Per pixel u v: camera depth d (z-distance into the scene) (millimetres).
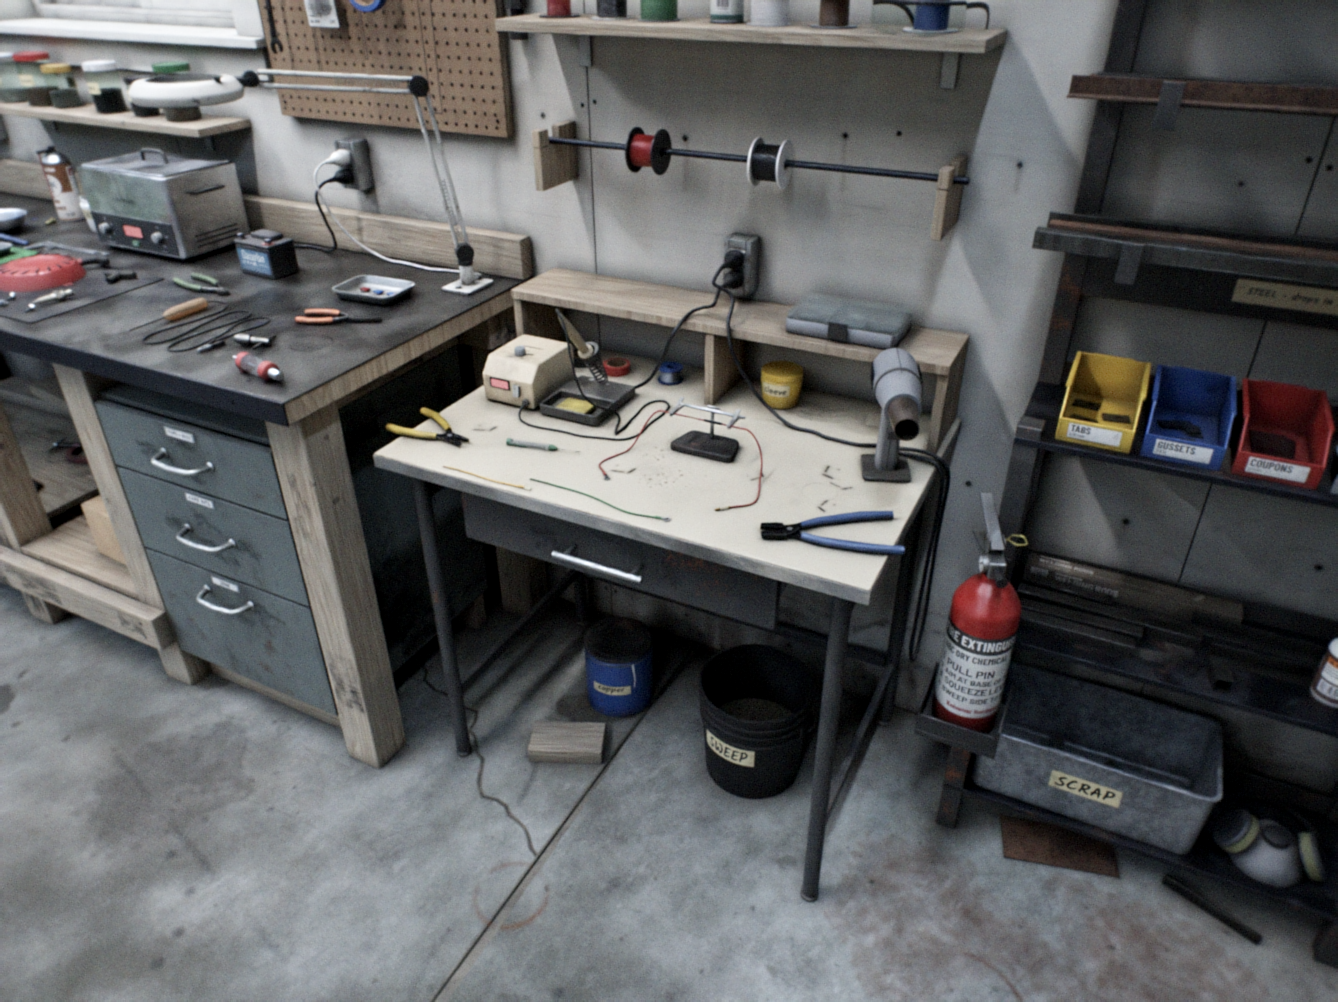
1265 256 1224
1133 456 1396
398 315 1862
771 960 1654
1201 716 1770
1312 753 1771
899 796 1964
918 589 2000
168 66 2135
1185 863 1680
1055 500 1769
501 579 2449
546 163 1799
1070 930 1701
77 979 1630
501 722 2152
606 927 1710
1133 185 1471
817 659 2218
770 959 1656
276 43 2008
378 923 1719
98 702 2214
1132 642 1577
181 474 1767
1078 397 1562
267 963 1653
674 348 1997
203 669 2276
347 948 1677
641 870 1813
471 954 1665
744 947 1675
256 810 1940
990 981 1619
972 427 1776
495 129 1916
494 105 1891
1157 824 1680
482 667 2049
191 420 1780
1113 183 1482
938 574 1960
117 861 1836
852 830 1891
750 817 1919
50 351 1761
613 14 1611
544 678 2277
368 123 2054
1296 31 1296
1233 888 1773
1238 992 1601
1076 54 1425
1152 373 1587
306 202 2281
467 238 1953
